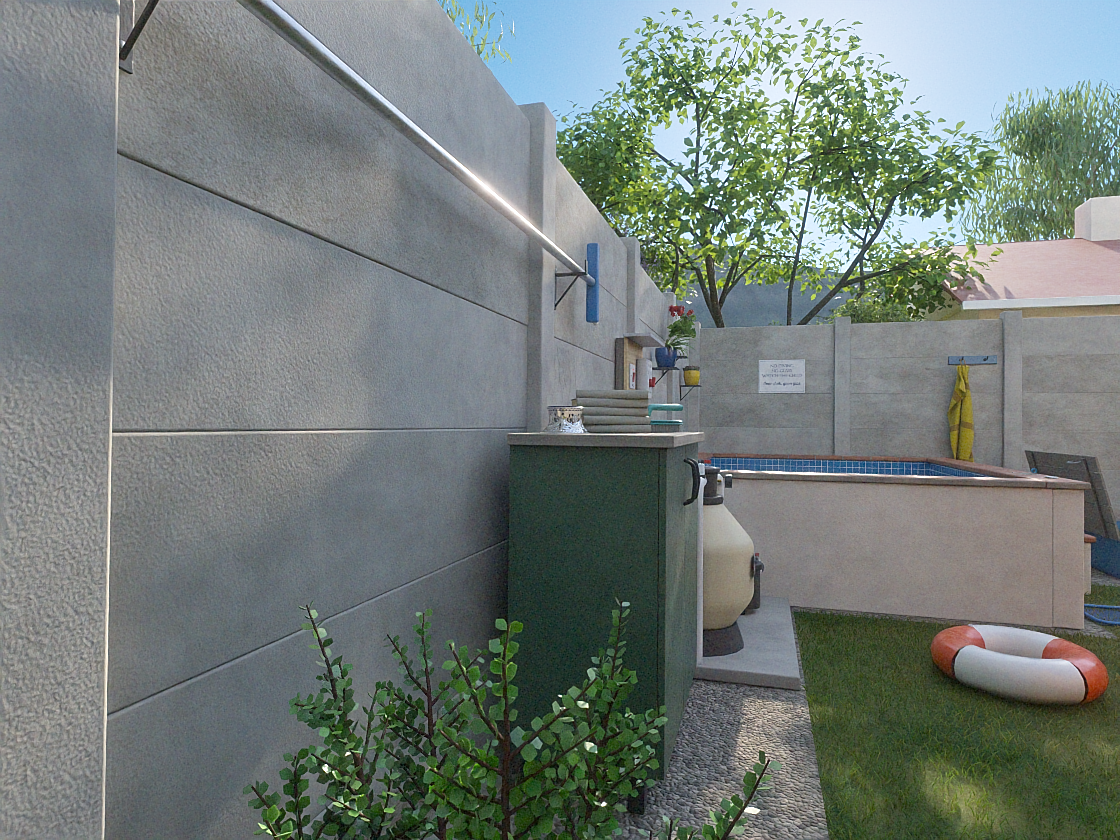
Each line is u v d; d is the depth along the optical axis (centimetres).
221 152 88.3
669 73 1075.8
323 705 82.3
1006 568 326.5
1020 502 325.2
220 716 88.7
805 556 353.0
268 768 97.4
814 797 171.8
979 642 263.6
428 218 142.7
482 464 171.1
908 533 339.1
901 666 266.7
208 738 86.8
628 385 322.1
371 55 121.9
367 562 121.6
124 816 75.4
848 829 158.3
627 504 163.1
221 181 88.4
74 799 65.6
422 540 141.2
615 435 162.3
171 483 81.3
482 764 68.1
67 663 64.9
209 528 86.9
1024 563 324.4
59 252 63.9
